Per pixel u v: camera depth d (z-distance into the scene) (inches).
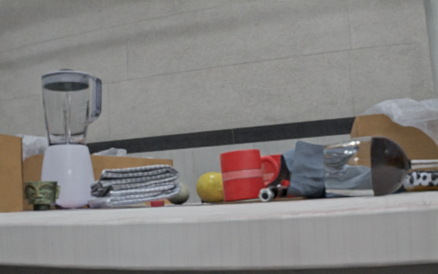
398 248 10.94
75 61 155.20
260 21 136.84
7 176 44.31
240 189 41.83
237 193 41.87
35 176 63.29
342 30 129.58
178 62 143.79
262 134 134.66
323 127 129.65
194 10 143.29
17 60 163.10
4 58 165.14
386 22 126.04
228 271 12.98
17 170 45.57
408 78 123.51
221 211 18.22
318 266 11.50
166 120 143.81
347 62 128.71
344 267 11.38
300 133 131.45
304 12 133.09
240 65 137.86
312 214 11.65
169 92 144.08
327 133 129.23
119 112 148.87
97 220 14.20
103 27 152.74
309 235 11.59
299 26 133.30
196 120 140.91
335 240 11.40
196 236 12.47
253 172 42.19
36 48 160.74
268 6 136.38
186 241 12.54
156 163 78.11
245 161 42.09
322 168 37.07
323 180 37.25
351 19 128.99
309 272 12.32
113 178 45.55
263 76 135.61
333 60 129.90
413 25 123.78
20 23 163.92
